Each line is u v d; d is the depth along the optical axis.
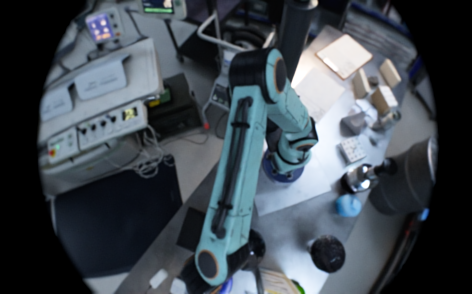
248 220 0.215
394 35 1.585
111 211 1.538
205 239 0.194
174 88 1.471
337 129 0.810
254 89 0.207
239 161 0.191
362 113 0.702
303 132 0.403
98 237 1.452
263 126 0.225
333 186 0.718
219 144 1.746
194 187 1.604
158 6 0.854
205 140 1.768
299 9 0.243
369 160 0.748
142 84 1.065
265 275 0.538
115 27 1.076
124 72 1.114
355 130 0.771
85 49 2.441
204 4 1.530
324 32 1.053
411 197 1.036
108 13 1.021
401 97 0.861
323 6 2.344
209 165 1.673
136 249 1.415
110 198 1.582
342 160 0.756
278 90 0.217
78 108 1.032
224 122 1.832
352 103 0.857
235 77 0.218
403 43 1.547
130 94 1.042
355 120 0.816
